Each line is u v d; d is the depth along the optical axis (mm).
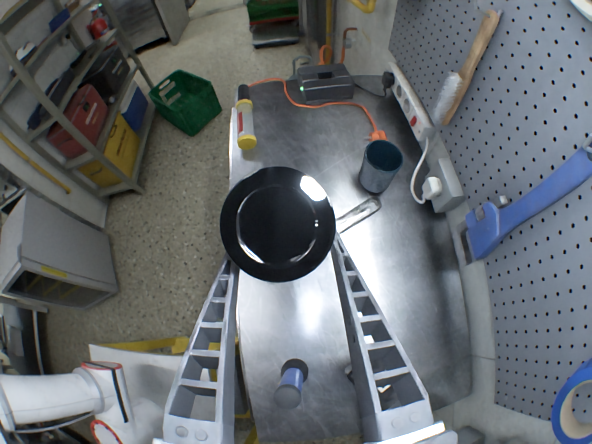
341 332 445
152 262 1433
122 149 1388
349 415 381
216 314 111
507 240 288
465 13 228
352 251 499
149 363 517
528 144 214
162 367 515
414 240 500
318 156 580
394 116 619
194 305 1334
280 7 2015
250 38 2264
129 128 1462
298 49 2113
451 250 486
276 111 638
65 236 995
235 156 593
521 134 223
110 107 1242
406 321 443
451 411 433
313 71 613
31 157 782
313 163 574
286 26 2175
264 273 101
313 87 588
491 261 332
